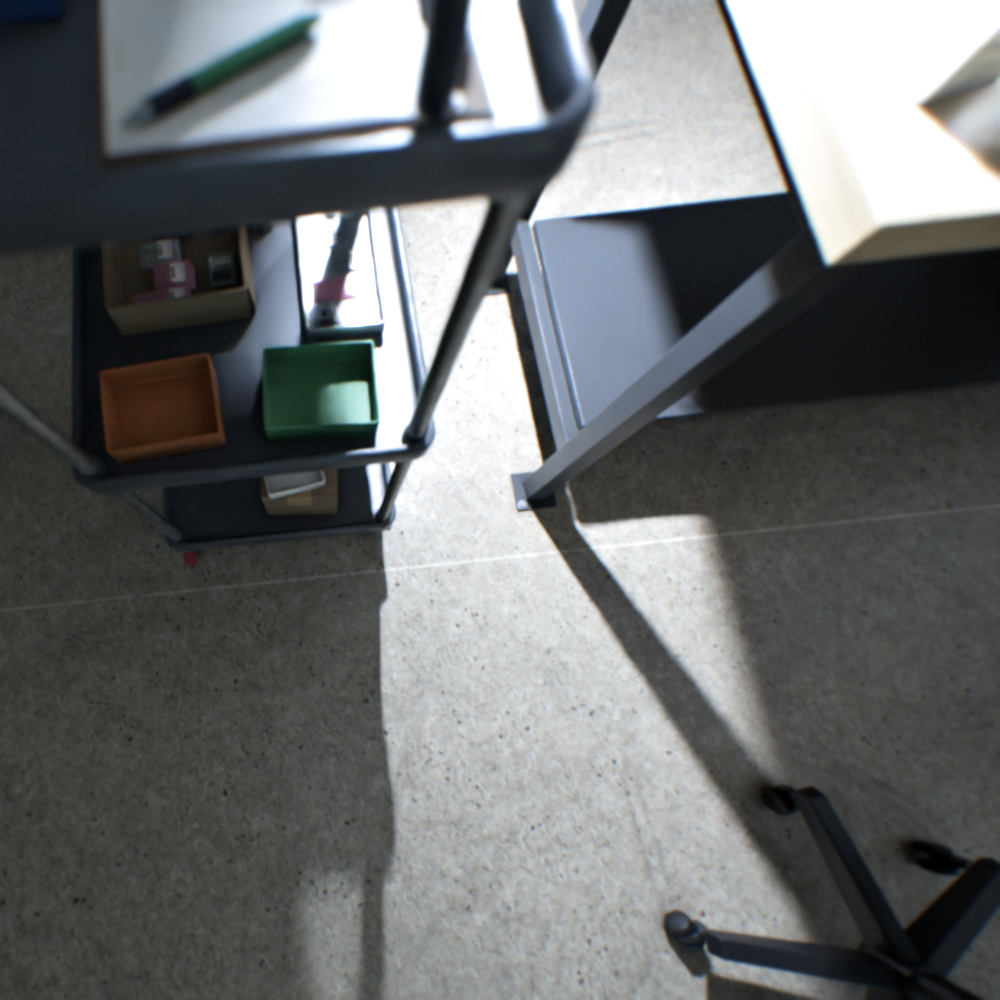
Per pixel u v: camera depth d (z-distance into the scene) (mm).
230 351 642
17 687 1056
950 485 1075
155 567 1101
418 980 916
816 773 965
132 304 604
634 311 948
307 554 1095
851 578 1041
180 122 258
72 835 991
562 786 977
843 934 907
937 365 902
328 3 272
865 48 382
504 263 1143
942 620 1016
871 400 1122
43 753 1026
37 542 1124
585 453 844
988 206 349
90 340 652
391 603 1065
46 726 1037
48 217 243
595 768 981
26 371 1218
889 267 948
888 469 1087
